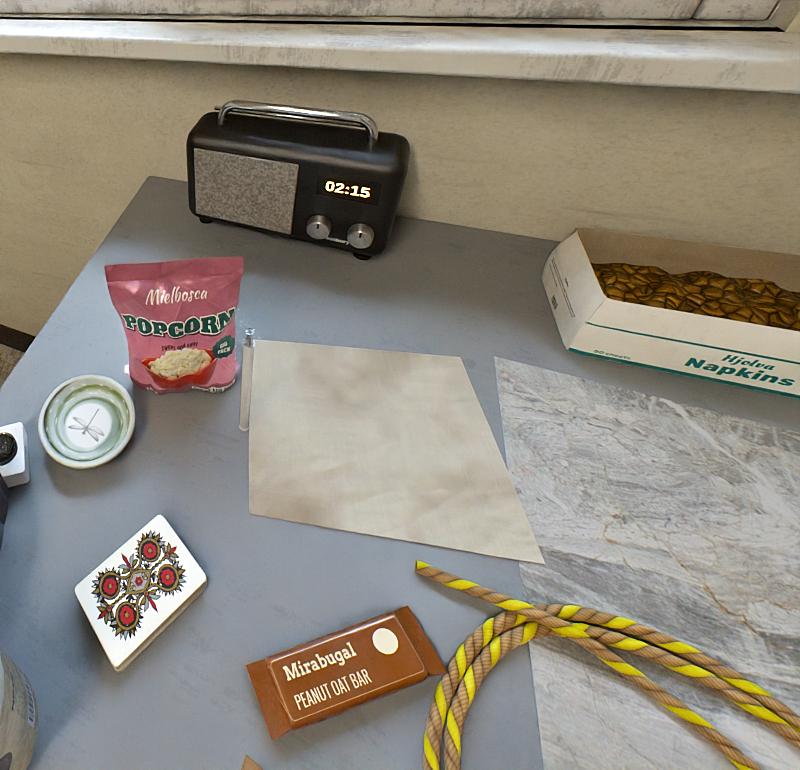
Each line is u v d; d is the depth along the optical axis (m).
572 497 0.400
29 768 0.323
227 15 0.680
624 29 0.485
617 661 0.319
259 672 0.337
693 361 0.453
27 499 0.457
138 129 0.824
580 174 0.574
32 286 1.264
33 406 0.532
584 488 0.404
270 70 0.667
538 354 0.502
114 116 0.830
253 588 0.382
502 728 0.310
